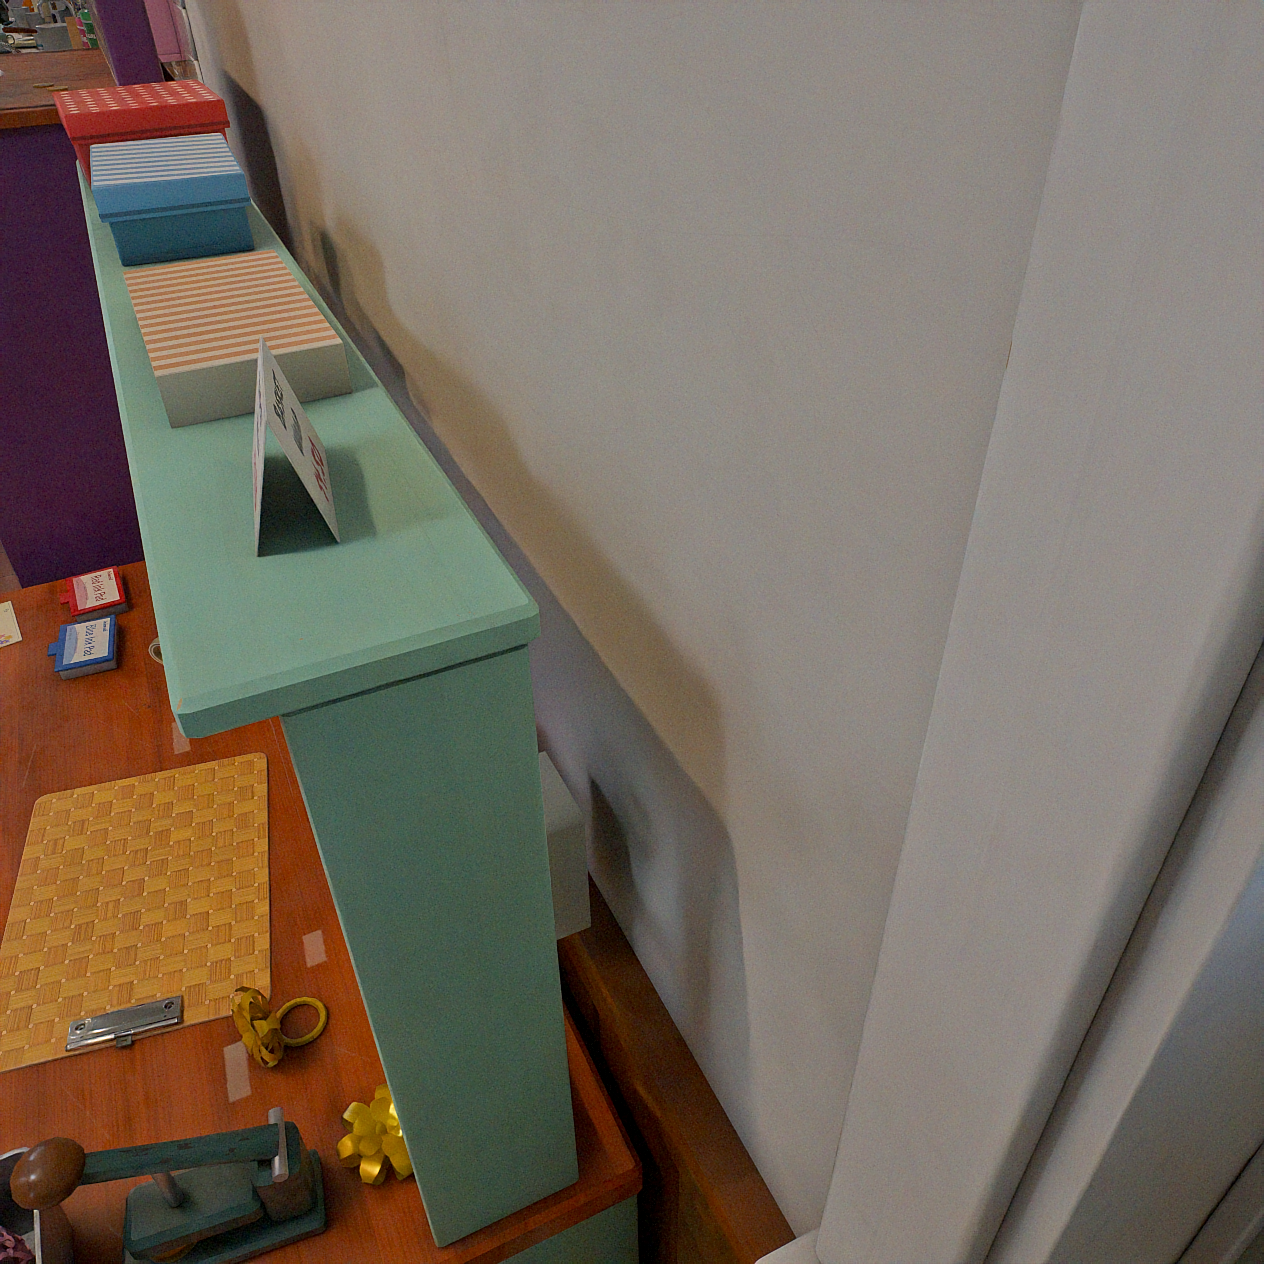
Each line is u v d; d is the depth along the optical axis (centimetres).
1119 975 27.8
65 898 92.4
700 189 37.0
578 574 62.5
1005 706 26.5
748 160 33.7
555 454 60.3
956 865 30.5
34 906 91.8
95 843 97.7
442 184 66.3
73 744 109.3
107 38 111.9
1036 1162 34.0
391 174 77.8
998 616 25.8
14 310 121.8
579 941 75.8
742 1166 62.4
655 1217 83.1
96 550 141.6
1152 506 20.6
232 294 64.1
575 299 50.8
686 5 34.6
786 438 36.3
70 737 110.2
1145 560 21.2
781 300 34.2
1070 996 27.5
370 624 40.8
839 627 36.5
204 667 38.8
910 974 34.8
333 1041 81.0
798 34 29.7
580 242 48.3
